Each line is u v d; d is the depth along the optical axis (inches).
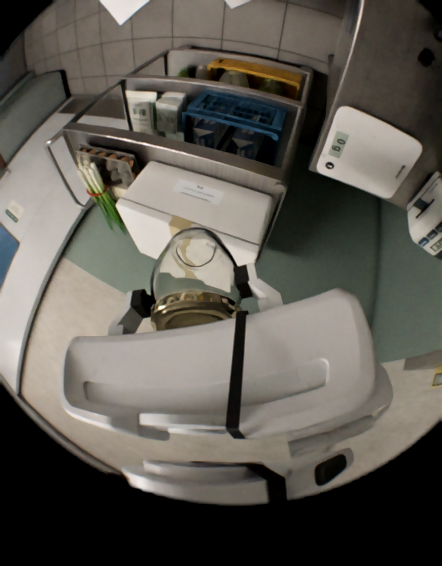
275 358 4.14
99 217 41.31
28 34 33.18
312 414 2.98
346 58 11.79
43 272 32.07
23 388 19.11
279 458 21.30
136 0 11.61
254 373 3.98
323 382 3.52
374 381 3.10
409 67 9.63
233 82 38.28
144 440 21.54
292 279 38.32
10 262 31.31
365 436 16.89
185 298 5.84
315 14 29.77
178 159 24.75
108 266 36.68
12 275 30.13
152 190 23.72
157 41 43.26
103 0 11.02
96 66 51.52
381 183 17.59
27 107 44.88
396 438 10.99
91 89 59.57
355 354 3.66
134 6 12.20
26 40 36.01
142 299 6.68
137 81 32.90
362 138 15.23
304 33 34.36
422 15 5.25
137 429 3.11
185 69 43.20
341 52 29.33
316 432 2.95
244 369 4.09
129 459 18.00
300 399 3.30
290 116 31.42
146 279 36.37
